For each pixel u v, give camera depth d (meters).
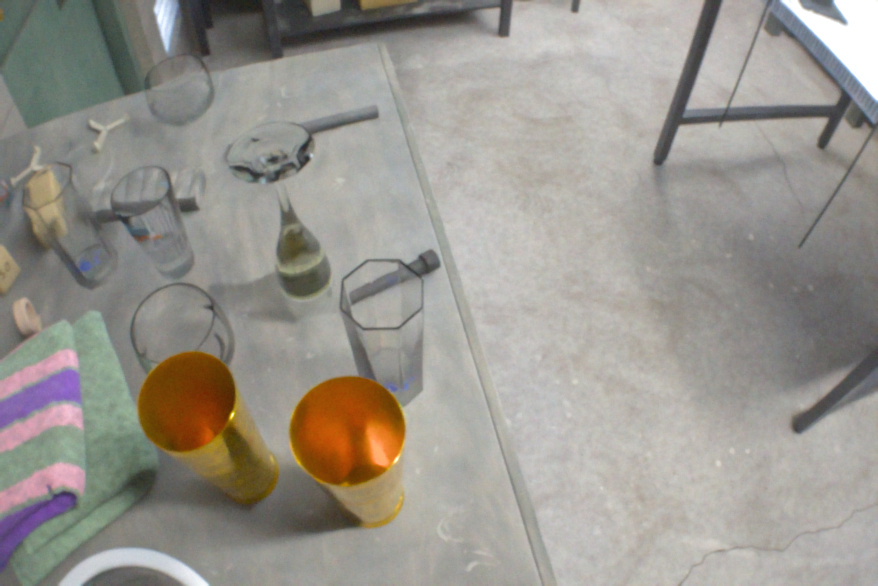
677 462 1.426
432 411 0.525
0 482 0.400
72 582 0.345
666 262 1.761
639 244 1.794
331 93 0.754
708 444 1.452
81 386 0.491
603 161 1.983
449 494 0.485
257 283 0.591
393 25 2.402
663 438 1.461
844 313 1.686
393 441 0.425
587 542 1.318
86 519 0.435
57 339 0.500
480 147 1.994
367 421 0.423
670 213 1.870
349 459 0.469
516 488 0.492
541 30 2.418
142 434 0.474
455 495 0.485
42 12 1.028
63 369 0.480
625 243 1.794
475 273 1.715
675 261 1.765
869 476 1.389
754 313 1.674
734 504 1.364
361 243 0.621
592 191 1.905
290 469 0.491
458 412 0.525
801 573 1.255
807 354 1.602
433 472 0.495
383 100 0.747
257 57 2.271
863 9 1.175
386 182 0.669
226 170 0.676
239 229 0.628
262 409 0.519
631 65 2.311
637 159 1.998
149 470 0.458
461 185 1.896
